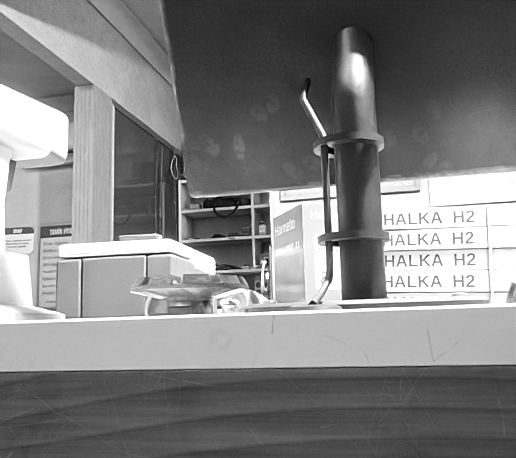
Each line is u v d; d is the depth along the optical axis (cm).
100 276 59.9
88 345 31.0
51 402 31.1
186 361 29.7
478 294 58.2
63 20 318.5
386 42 41.0
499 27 39.3
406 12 40.2
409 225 61.0
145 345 30.3
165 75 453.0
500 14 39.1
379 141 35.9
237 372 29.0
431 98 41.3
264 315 29.1
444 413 26.6
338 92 37.2
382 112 42.1
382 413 27.2
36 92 499.8
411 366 27.3
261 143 44.4
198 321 29.9
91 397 30.6
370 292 34.8
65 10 321.1
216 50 43.4
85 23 341.4
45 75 468.1
